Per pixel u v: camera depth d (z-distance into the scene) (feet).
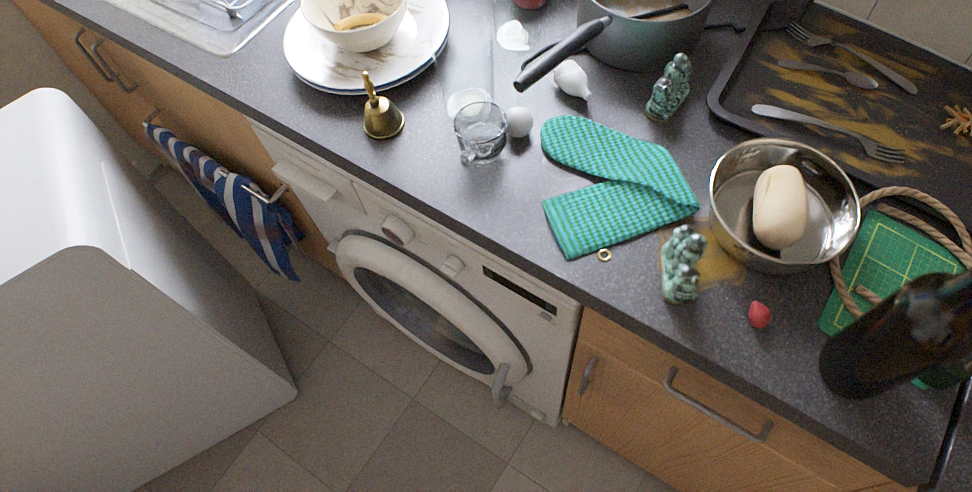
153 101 3.935
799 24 2.578
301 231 4.406
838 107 2.348
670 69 2.229
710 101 2.334
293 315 5.405
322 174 2.867
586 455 4.667
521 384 4.097
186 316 3.320
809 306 1.985
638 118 2.401
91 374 3.240
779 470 2.561
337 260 3.650
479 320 3.092
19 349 2.757
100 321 2.949
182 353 3.584
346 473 4.731
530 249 2.161
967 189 2.133
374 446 4.815
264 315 5.425
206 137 3.841
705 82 2.466
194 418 4.319
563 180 2.289
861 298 1.972
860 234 2.083
